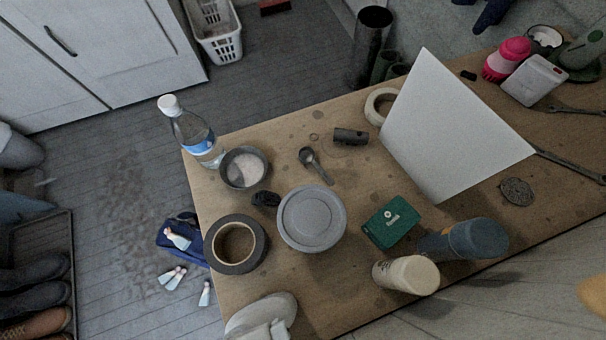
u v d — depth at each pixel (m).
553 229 0.504
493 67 0.608
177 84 1.714
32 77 1.338
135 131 1.662
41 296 1.195
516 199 0.523
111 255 1.363
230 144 0.587
